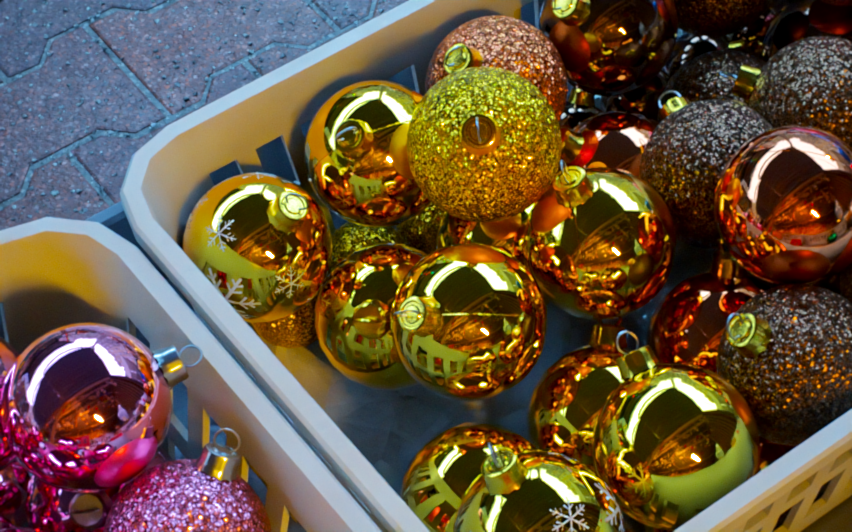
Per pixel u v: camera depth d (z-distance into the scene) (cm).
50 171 185.8
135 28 198.0
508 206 50.0
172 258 49.4
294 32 197.4
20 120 190.0
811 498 50.1
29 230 50.1
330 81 54.4
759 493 44.7
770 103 53.5
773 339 47.3
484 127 48.6
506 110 49.2
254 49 196.0
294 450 45.6
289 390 46.7
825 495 51.7
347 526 44.3
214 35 197.3
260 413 46.3
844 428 45.8
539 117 49.7
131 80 193.4
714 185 51.2
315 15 199.0
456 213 50.5
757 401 47.6
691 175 51.4
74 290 51.0
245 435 47.0
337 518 44.5
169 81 193.2
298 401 46.5
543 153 49.7
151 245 49.7
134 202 50.6
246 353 47.5
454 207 50.2
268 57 195.2
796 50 53.7
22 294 50.8
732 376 48.0
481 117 48.6
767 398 47.4
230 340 47.8
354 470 45.2
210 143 52.9
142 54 195.6
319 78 54.1
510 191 49.6
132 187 50.9
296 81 53.6
